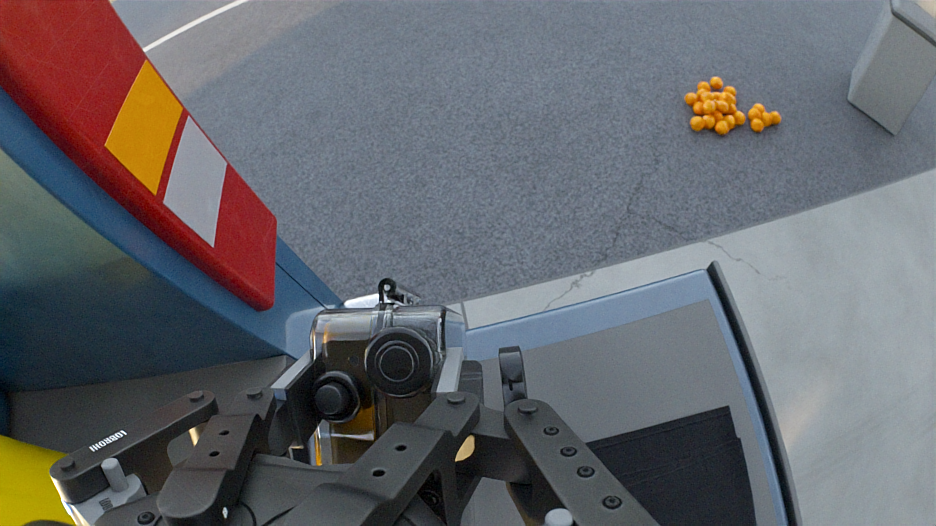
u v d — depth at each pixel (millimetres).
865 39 1796
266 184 1764
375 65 2045
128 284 280
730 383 372
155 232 281
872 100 1415
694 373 385
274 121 1966
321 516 57
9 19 118
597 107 1699
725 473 327
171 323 350
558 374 408
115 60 224
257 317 421
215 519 56
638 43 1880
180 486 59
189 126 323
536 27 2025
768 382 1090
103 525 52
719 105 1522
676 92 1692
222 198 366
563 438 88
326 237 1578
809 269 1228
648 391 385
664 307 426
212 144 360
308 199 1681
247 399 110
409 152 1716
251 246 406
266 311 444
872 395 967
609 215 1452
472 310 1362
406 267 1469
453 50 2011
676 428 361
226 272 354
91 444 76
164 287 295
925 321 1011
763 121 1523
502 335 440
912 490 749
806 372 1072
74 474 63
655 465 347
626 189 1491
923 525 659
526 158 1618
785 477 312
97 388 470
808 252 1257
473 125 1738
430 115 1802
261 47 2376
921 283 1082
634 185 1495
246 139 1941
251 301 404
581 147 1608
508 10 2136
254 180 1790
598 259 1381
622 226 1424
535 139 1657
